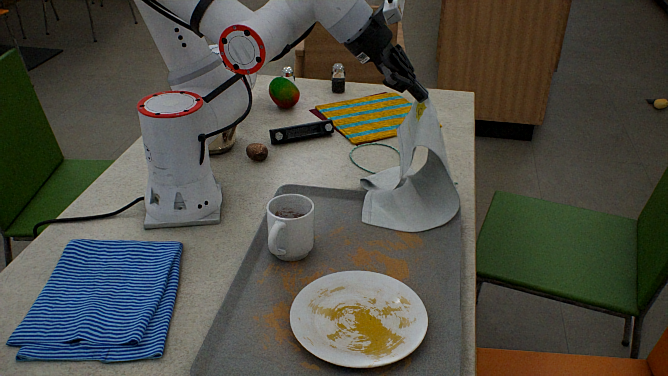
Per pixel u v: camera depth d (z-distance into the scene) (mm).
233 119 1240
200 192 1154
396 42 1963
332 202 1232
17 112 1732
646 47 4375
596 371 1231
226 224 1174
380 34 1024
